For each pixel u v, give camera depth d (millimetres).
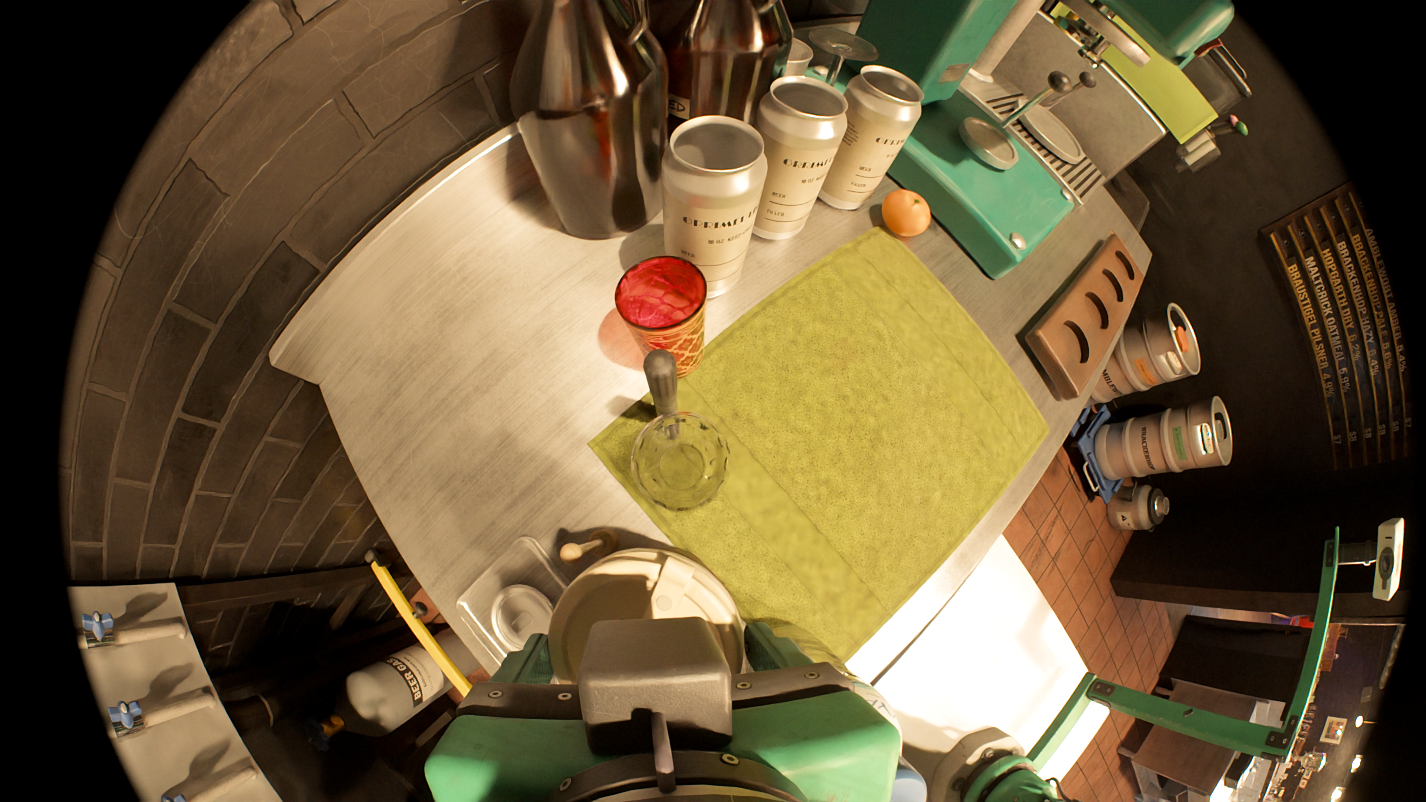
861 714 91
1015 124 418
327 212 191
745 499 336
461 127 238
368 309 293
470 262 329
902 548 349
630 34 255
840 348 359
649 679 77
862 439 353
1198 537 1049
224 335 158
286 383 272
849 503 347
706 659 84
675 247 279
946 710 537
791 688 110
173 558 163
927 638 543
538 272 337
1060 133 422
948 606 552
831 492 345
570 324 336
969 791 450
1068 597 1375
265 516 337
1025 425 380
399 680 649
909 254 381
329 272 240
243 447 249
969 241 380
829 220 378
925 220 349
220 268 116
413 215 257
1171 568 1109
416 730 827
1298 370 431
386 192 232
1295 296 325
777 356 351
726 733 81
